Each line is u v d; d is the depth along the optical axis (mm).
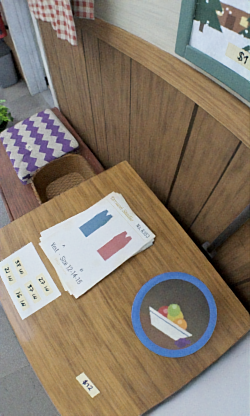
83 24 510
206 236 564
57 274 456
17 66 2031
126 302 431
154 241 493
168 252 480
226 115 315
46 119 1038
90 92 739
